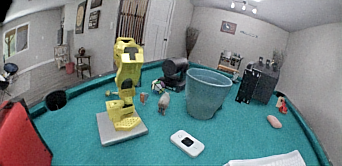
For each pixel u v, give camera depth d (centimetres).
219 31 358.5
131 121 34.1
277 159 26.8
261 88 65.1
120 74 26.1
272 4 159.8
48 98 29.6
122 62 22.1
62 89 36.0
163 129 38.7
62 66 249.8
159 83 56.0
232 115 54.8
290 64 249.7
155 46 262.7
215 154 33.1
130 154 27.4
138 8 163.0
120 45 25.3
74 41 210.7
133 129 33.5
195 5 346.8
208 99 40.3
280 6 149.7
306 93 159.9
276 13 191.3
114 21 140.5
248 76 57.7
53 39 246.9
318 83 125.8
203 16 356.1
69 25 204.6
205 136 39.5
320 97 115.7
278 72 60.6
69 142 22.5
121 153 26.7
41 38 186.3
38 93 114.7
